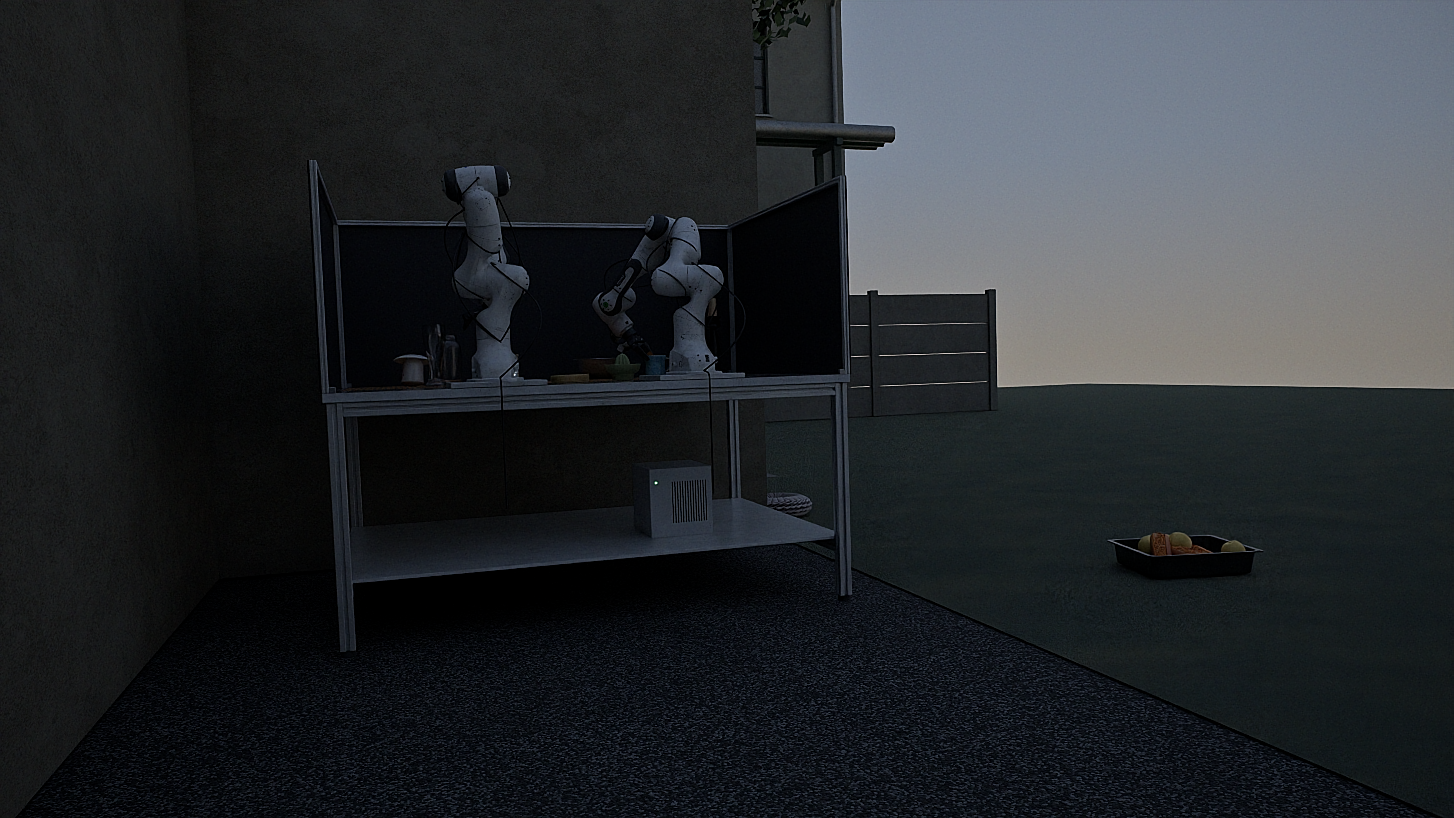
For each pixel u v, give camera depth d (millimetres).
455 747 2393
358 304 4347
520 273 3372
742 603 3733
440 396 3223
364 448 4599
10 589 2085
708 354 3555
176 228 3916
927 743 2324
